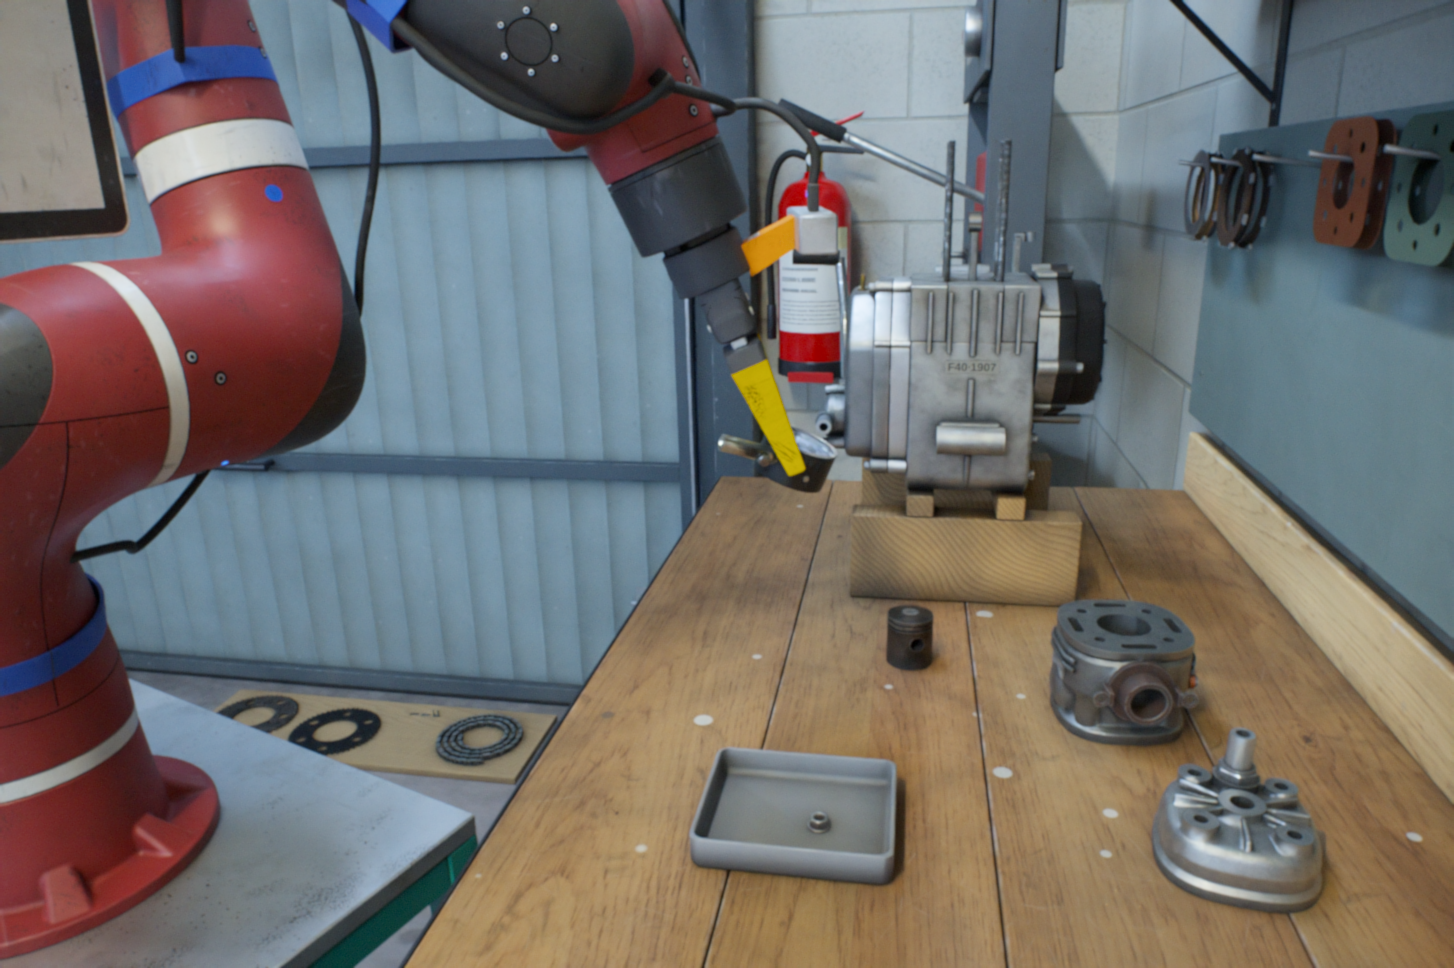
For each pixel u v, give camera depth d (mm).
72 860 588
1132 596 970
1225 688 791
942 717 761
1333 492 810
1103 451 1920
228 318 570
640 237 636
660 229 622
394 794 702
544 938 545
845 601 977
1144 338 1611
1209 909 552
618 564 2405
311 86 2181
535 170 2148
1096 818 635
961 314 891
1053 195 1923
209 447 574
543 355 2276
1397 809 632
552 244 2188
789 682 821
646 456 2304
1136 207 1693
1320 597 852
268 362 590
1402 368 700
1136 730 716
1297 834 554
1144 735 713
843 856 575
